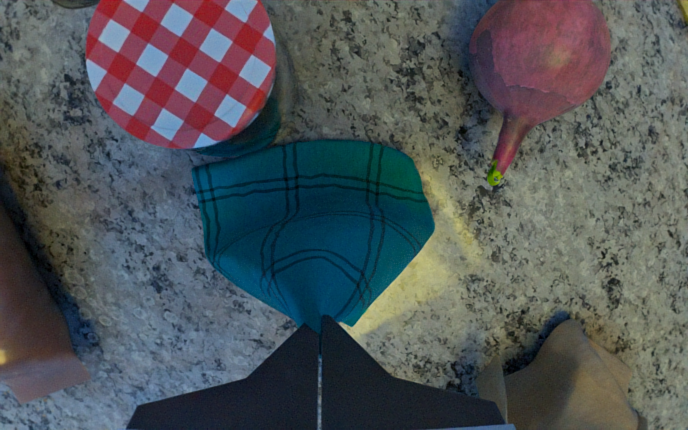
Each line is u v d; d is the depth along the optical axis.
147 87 0.128
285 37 0.221
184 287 0.244
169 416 0.074
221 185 0.229
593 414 0.221
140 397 0.256
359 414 0.078
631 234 0.265
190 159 0.229
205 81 0.130
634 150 0.253
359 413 0.078
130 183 0.229
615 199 0.259
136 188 0.230
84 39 0.210
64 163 0.222
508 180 0.249
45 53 0.209
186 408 0.076
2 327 0.184
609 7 0.233
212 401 0.079
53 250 0.232
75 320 0.242
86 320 0.243
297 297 0.132
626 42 0.238
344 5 0.220
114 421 0.259
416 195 0.239
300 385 0.087
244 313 0.251
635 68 0.242
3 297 0.187
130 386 0.254
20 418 0.252
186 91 0.130
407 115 0.236
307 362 0.098
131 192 0.230
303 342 0.110
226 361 0.257
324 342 0.110
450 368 0.273
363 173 0.237
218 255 0.210
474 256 0.257
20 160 0.219
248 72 0.131
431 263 0.256
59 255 0.233
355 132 0.235
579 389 0.229
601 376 0.232
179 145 0.133
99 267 0.237
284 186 0.235
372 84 0.230
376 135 0.236
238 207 0.236
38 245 0.230
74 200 0.227
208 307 0.248
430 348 0.268
